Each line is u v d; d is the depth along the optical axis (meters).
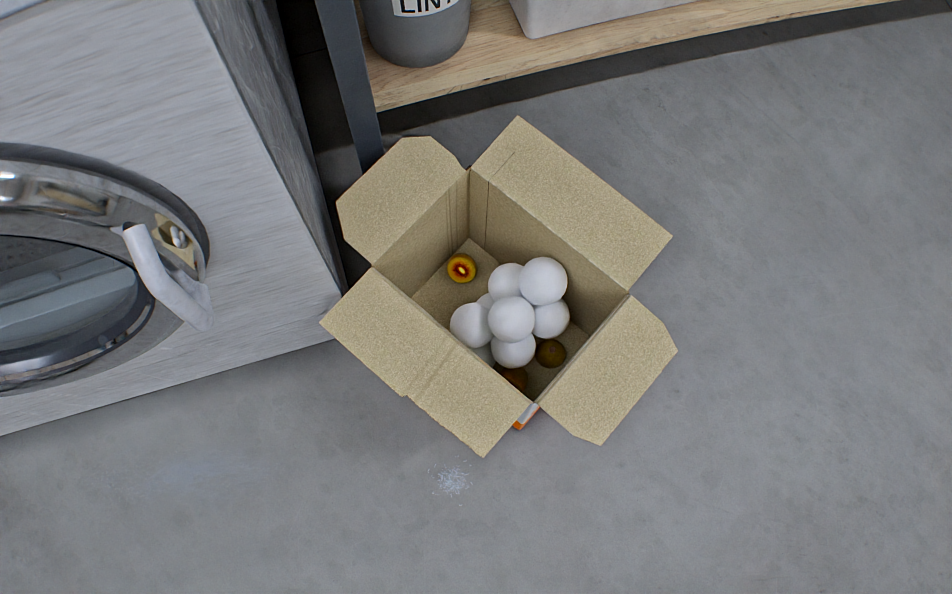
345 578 1.075
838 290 1.235
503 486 1.124
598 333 0.933
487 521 1.107
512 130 1.003
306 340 1.130
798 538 1.104
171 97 0.496
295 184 0.786
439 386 0.910
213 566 1.073
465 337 1.057
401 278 1.097
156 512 1.095
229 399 1.155
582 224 0.971
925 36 1.424
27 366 0.788
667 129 1.324
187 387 1.159
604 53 1.136
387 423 1.150
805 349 1.201
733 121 1.334
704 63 1.373
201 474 1.117
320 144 1.299
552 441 1.147
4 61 0.399
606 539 1.102
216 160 0.591
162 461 1.121
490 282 1.085
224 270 0.795
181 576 1.066
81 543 1.074
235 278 0.825
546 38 1.133
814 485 1.130
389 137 1.306
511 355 1.070
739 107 1.345
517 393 0.907
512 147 0.998
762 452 1.147
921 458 1.145
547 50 1.126
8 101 0.433
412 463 1.132
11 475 1.102
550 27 1.108
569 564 1.089
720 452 1.146
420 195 0.985
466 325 1.052
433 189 0.988
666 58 1.374
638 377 0.922
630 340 0.933
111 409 1.144
